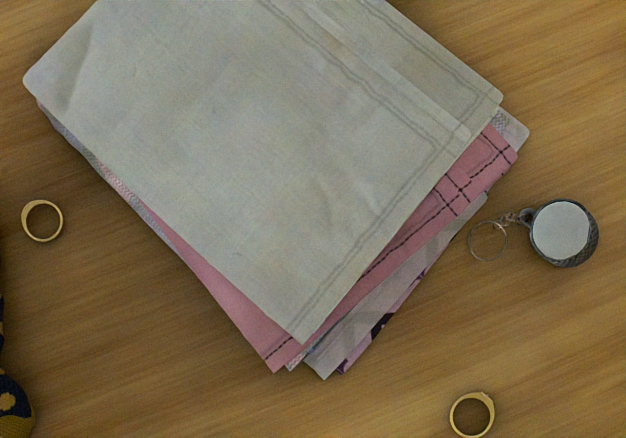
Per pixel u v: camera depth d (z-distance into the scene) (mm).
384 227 446
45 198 476
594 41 501
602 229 472
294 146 457
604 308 460
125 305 461
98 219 473
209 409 446
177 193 450
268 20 476
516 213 474
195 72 468
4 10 506
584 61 497
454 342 456
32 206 469
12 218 473
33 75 467
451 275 466
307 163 455
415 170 454
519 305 461
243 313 438
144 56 471
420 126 462
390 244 448
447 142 460
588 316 459
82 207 475
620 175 480
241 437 443
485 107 478
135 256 468
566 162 482
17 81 495
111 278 465
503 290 463
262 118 461
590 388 449
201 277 444
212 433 443
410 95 471
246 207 449
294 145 458
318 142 458
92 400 447
